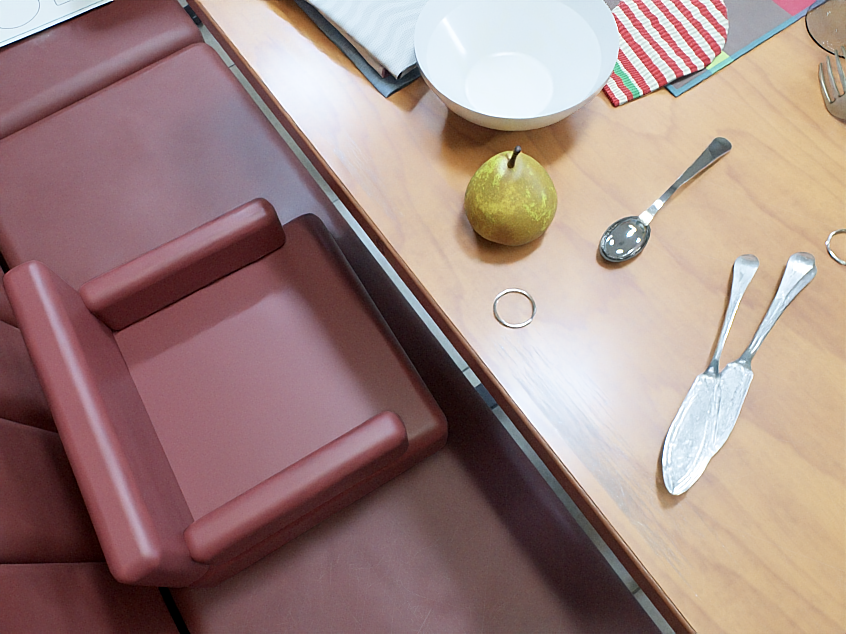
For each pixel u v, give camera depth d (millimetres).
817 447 424
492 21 546
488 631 656
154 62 1002
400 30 553
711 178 508
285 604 673
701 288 472
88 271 837
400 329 789
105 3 1026
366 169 524
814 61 549
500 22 547
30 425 689
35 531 559
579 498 427
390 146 532
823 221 489
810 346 451
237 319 701
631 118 534
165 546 504
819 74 541
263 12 597
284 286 715
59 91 964
